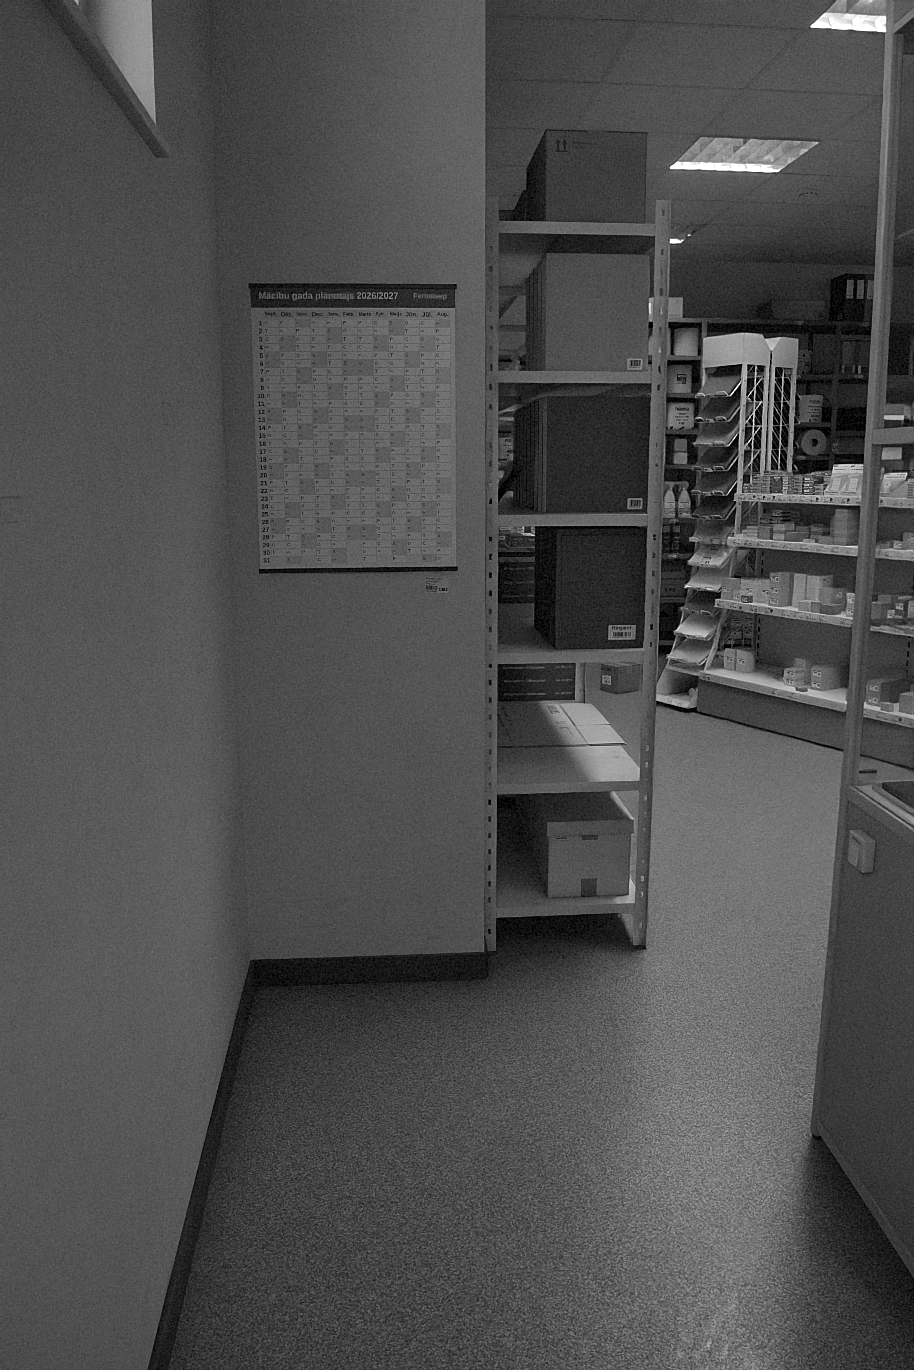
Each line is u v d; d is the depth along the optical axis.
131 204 1.576
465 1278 1.789
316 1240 1.881
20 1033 1.039
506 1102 2.306
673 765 4.917
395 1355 1.625
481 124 2.435
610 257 2.743
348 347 2.516
